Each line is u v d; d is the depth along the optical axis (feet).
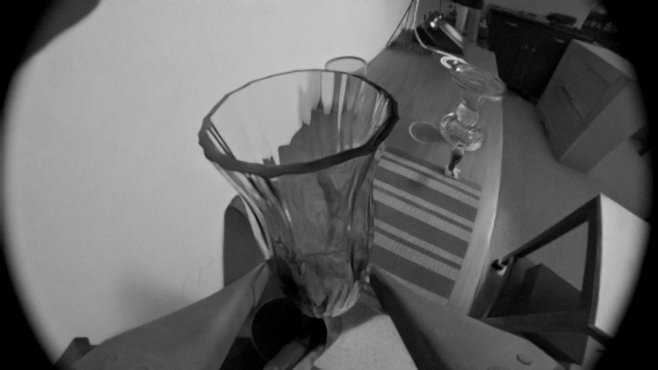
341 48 1.538
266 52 1.000
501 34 4.063
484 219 0.879
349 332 2.592
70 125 0.377
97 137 0.472
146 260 0.794
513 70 4.575
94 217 0.524
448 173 1.043
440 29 1.826
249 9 0.775
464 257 0.789
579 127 2.699
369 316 2.695
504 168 3.699
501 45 4.306
